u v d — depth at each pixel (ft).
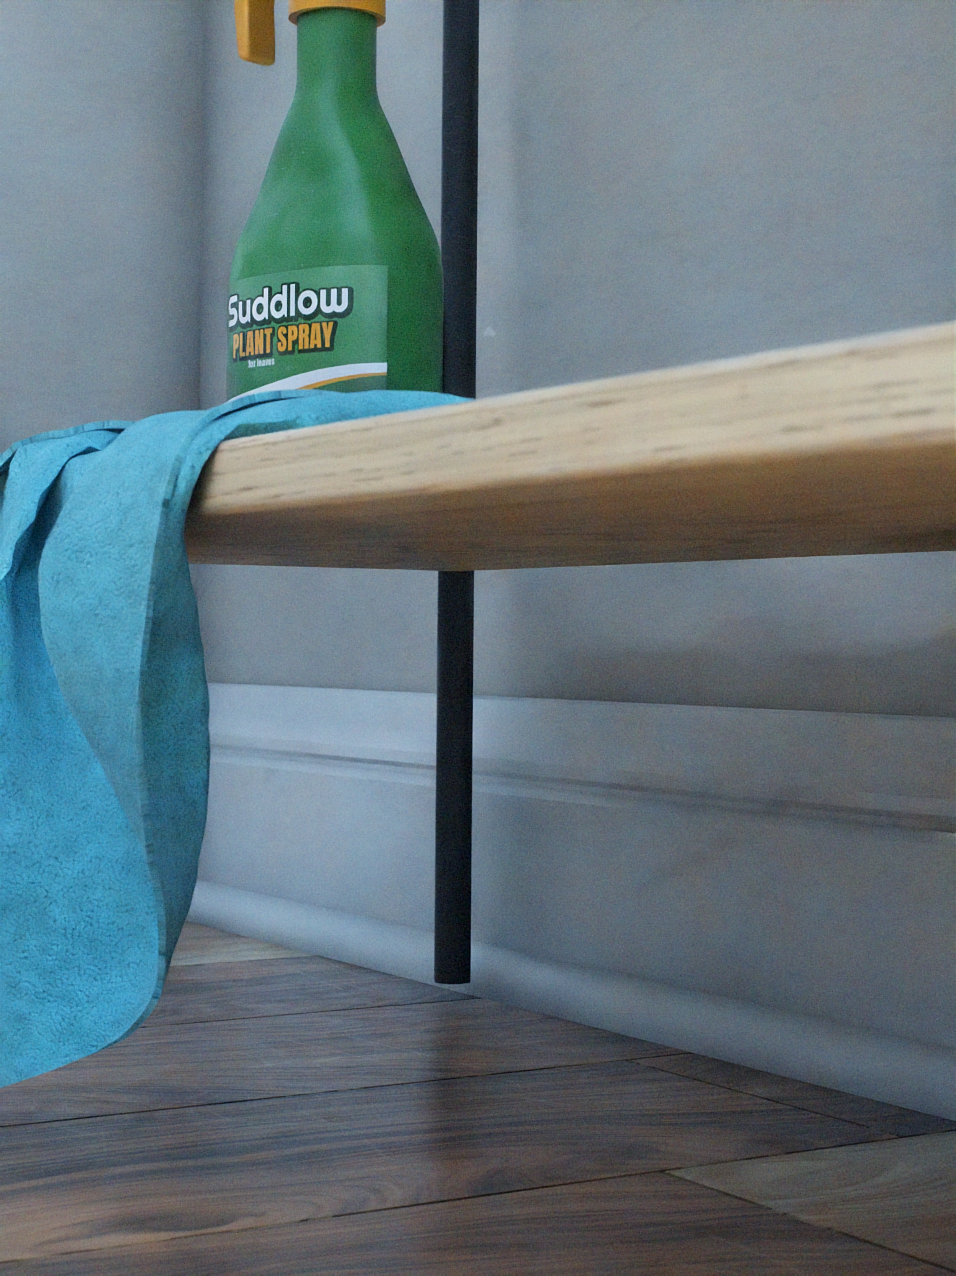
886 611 2.672
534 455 1.411
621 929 3.039
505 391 3.384
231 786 4.056
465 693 3.191
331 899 3.733
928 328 1.119
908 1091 2.490
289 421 1.810
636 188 3.106
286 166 2.528
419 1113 2.439
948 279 2.589
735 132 2.923
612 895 3.057
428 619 3.568
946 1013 2.514
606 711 3.123
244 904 3.928
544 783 3.221
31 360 4.124
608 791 3.088
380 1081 2.615
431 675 3.558
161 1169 2.171
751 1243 1.922
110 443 2.089
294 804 3.849
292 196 2.512
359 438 1.602
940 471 1.283
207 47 4.282
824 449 1.182
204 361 4.280
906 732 2.612
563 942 3.156
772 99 2.860
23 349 4.116
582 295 3.214
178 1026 2.974
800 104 2.813
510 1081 2.622
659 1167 2.198
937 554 2.600
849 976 2.651
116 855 2.012
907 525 1.862
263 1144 2.283
